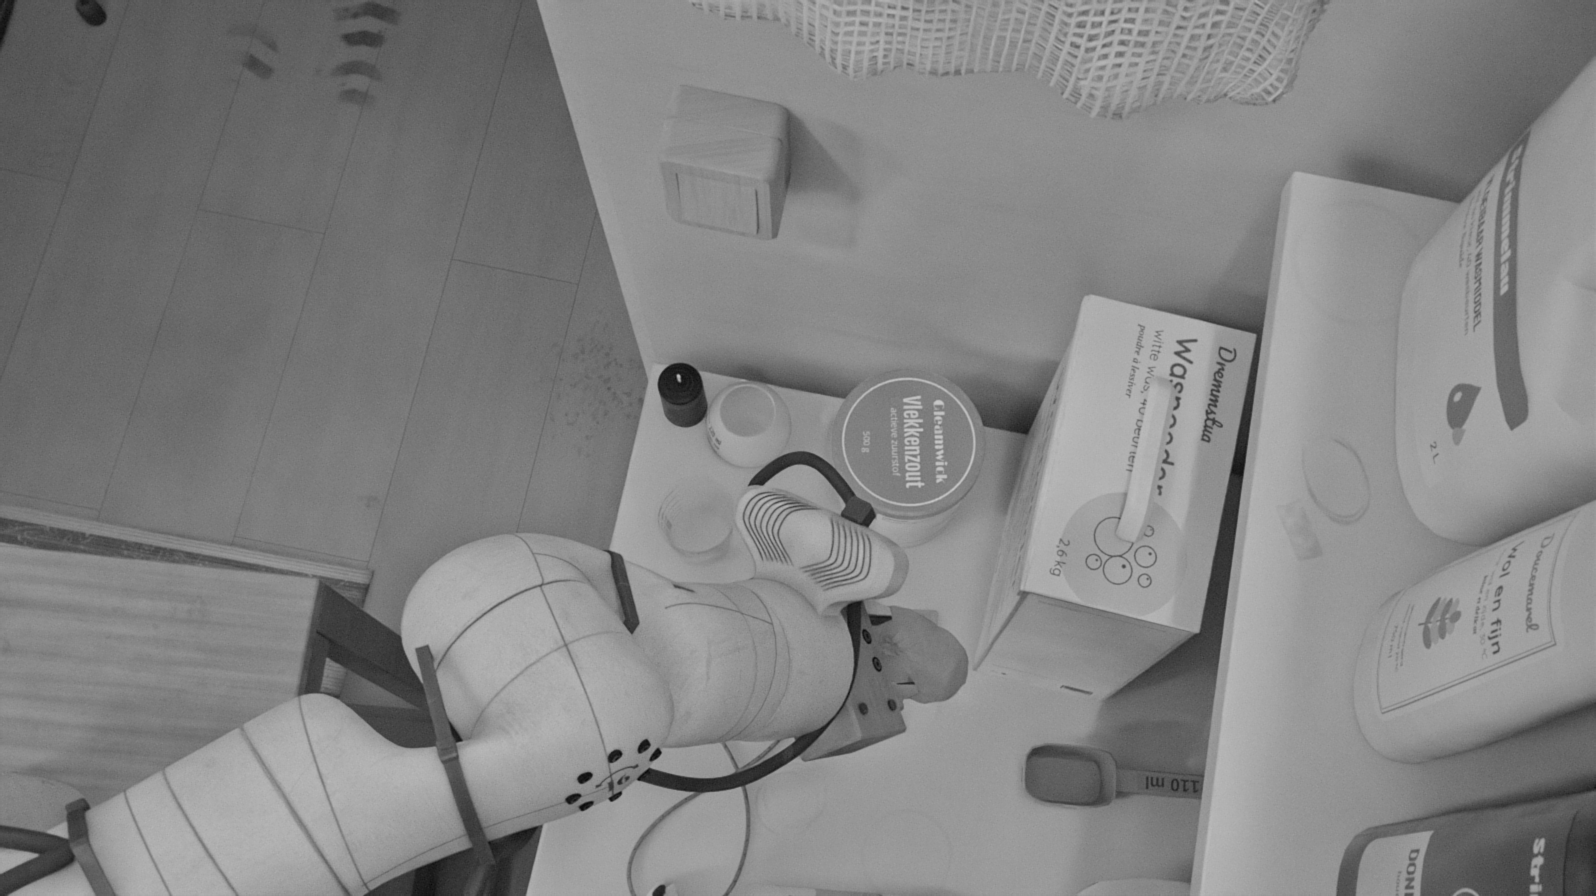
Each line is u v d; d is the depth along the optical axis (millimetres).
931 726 1054
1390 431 673
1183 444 826
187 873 422
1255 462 667
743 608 575
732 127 761
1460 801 634
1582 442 538
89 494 1956
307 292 2038
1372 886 578
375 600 1943
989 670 1049
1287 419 671
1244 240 813
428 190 2083
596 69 767
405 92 2116
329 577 1942
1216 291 877
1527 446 558
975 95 725
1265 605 650
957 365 1059
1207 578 809
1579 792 452
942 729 1054
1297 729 638
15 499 1949
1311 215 696
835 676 621
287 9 2137
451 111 2113
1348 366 679
